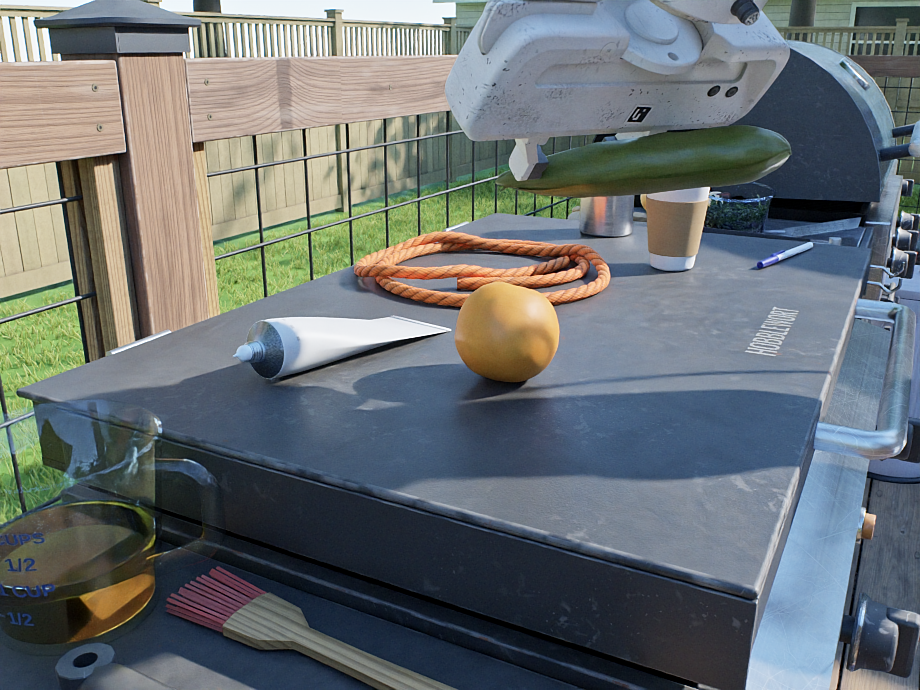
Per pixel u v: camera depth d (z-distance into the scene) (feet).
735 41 1.492
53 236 19.516
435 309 2.444
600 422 1.699
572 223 3.657
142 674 1.314
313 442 1.615
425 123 33.302
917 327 7.478
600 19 1.390
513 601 1.373
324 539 1.538
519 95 1.425
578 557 1.288
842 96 4.357
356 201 29.881
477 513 1.366
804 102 4.451
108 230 2.844
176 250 3.058
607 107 1.545
